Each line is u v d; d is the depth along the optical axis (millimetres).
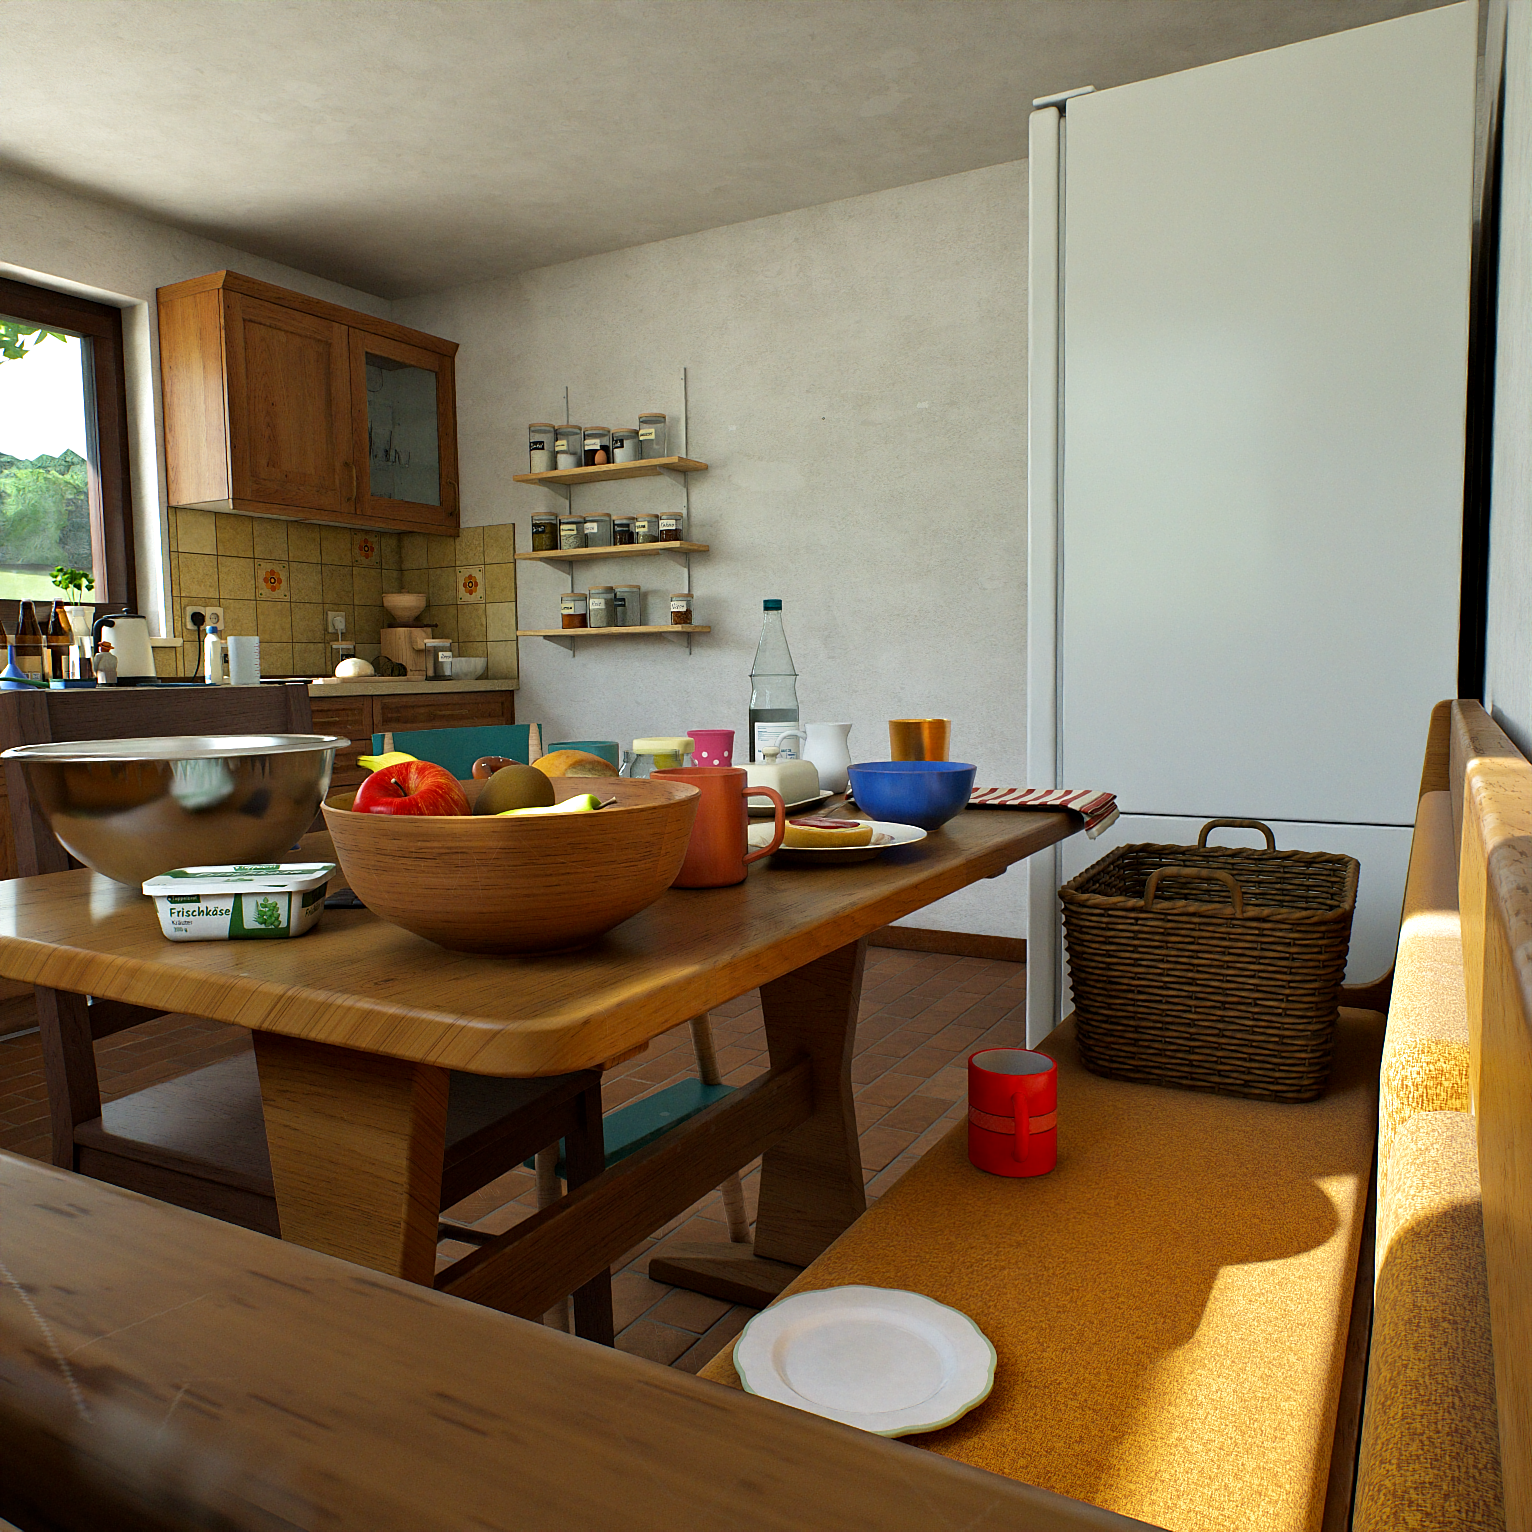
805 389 3987
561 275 4437
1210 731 1944
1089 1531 75
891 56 2967
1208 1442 708
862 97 3178
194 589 4122
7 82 3031
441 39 2855
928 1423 705
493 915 714
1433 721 1535
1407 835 1817
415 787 762
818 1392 751
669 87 3108
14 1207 123
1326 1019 1226
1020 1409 742
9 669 3289
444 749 1817
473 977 725
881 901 980
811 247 3937
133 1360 95
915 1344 802
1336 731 1853
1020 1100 1050
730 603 4190
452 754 1832
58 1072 1289
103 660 3345
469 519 4745
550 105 3197
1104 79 3100
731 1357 803
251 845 988
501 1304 1130
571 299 4423
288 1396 90
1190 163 1894
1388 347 1780
